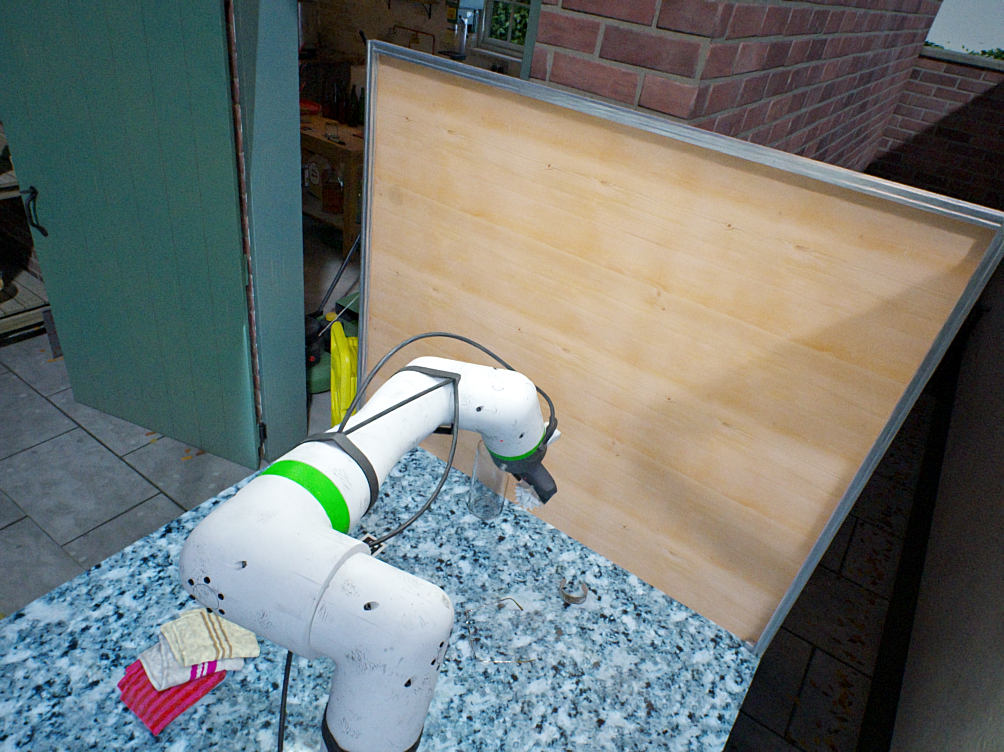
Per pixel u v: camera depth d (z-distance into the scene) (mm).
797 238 1058
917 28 3754
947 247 948
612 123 1157
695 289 1188
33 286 3484
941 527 2591
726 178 1084
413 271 1572
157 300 2589
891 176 4758
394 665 621
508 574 1496
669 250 1188
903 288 1000
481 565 1506
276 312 2609
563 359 1419
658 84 1370
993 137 4355
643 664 1353
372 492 823
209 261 2398
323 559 651
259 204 2327
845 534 3105
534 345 1449
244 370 2612
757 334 1156
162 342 2697
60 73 2219
